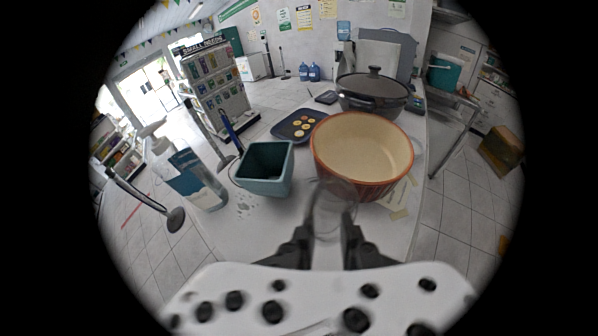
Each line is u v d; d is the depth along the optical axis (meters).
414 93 0.555
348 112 0.316
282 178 0.200
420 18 0.472
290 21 2.540
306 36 2.680
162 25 1.964
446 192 1.078
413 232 0.199
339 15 1.984
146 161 2.016
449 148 0.920
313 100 0.542
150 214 1.222
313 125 0.418
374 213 0.236
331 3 1.851
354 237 0.074
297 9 2.233
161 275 0.756
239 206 0.272
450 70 0.587
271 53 3.541
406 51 0.522
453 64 0.550
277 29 2.855
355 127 0.341
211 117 1.765
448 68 0.580
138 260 0.797
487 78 1.035
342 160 0.317
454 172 1.202
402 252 0.182
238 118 2.119
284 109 2.404
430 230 0.896
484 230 0.709
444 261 0.698
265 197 0.283
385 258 0.061
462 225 0.827
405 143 0.248
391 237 0.202
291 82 3.391
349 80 0.341
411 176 0.272
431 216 0.971
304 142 0.380
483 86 1.060
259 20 2.834
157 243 0.976
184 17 2.321
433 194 1.099
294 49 3.101
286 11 2.368
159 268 0.799
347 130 0.349
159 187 1.526
